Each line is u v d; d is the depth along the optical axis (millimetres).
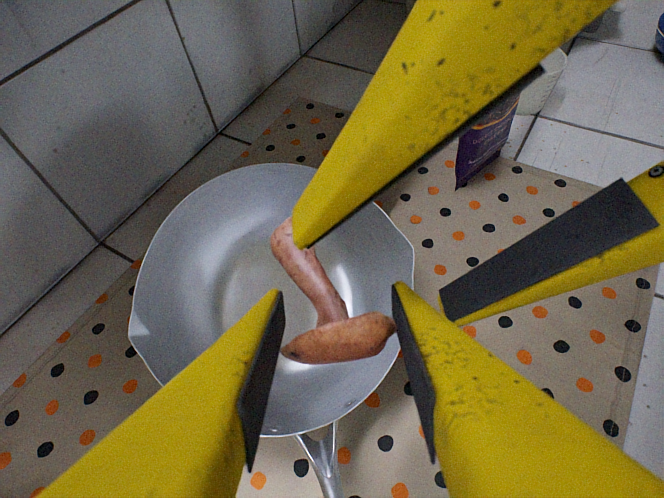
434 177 473
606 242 117
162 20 428
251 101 593
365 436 321
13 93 339
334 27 692
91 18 369
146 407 88
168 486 67
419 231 431
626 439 307
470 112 81
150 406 88
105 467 71
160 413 85
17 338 398
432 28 72
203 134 537
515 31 69
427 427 93
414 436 318
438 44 71
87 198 430
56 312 412
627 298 369
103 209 451
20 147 358
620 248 116
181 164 524
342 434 323
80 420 346
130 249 451
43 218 399
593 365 338
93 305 411
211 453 76
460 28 69
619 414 315
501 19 67
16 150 358
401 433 320
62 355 382
